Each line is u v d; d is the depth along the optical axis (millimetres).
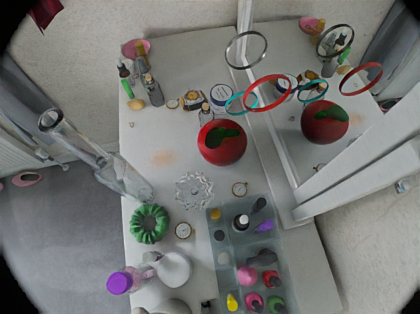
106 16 624
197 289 397
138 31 703
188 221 453
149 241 411
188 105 584
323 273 407
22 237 1116
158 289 396
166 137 541
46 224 1158
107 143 1283
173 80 623
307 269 411
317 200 326
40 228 1146
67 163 1329
